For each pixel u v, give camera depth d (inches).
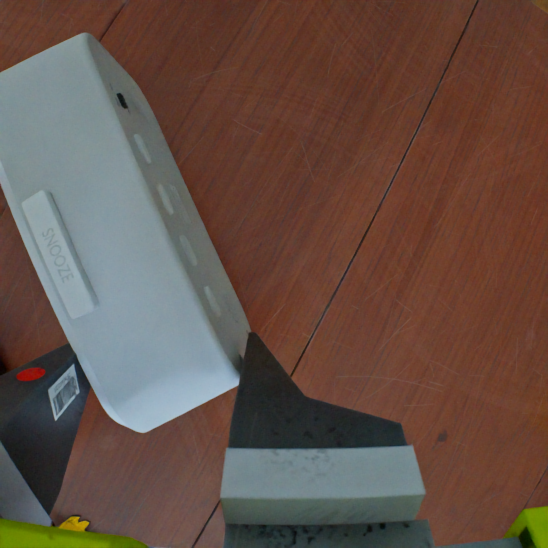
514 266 9.36
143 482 8.95
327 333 9.13
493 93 9.29
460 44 9.23
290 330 9.09
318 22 9.04
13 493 3.32
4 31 8.63
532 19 9.34
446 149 9.23
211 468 9.03
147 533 8.97
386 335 9.20
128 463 8.93
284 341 9.08
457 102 9.24
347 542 2.73
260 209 9.02
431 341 9.26
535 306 9.41
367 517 2.82
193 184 8.94
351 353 9.16
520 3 9.32
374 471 2.85
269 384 4.09
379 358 9.20
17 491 3.38
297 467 2.91
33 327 8.78
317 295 9.11
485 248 9.31
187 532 9.02
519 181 9.35
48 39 8.70
